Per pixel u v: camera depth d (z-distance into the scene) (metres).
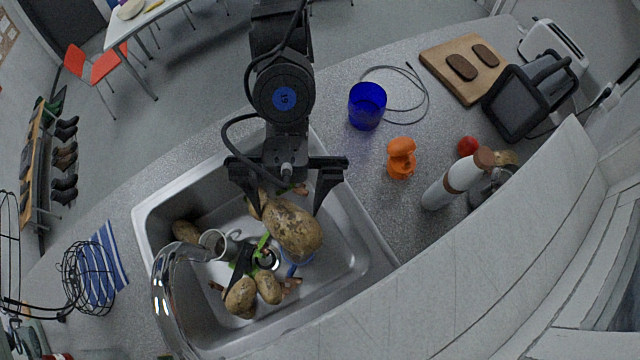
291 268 0.588
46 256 0.471
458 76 0.659
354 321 0.260
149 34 2.160
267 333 0.456
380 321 0.259
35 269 0.444
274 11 0.251
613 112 0.404
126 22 1.158
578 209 0.297
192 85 1.821
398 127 0.620
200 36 2.051
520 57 0.745
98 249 0.472
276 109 0.243
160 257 0.201
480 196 0.497
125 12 1.162
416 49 0.722
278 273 0.662
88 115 1.788
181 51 1.988
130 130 1.692
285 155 0.258
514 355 0.199
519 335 0.227
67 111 1.845
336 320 0.260
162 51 2.015
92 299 0.446
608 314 0.144
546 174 0.320
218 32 2.054
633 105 0.275
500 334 0.243
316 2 2.183
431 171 0.580
